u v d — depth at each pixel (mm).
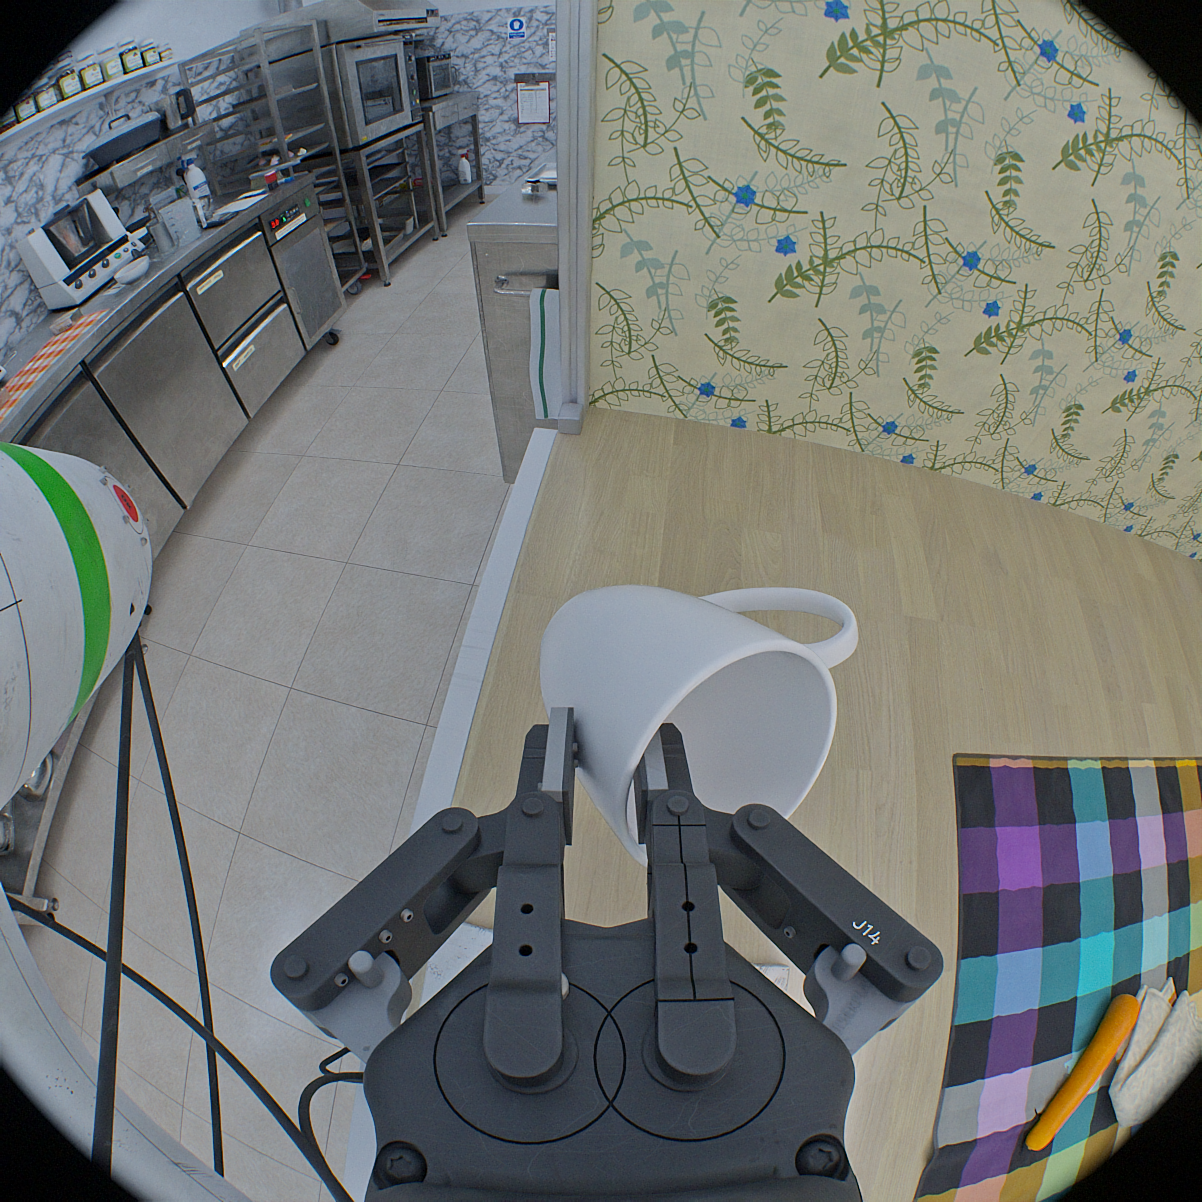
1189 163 168
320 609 1400
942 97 255
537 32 2083
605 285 505
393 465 1701
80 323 907
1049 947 310
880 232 388
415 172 3034
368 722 1235
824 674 153
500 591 510
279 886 997
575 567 524
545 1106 55
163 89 1007
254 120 1518
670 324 535
